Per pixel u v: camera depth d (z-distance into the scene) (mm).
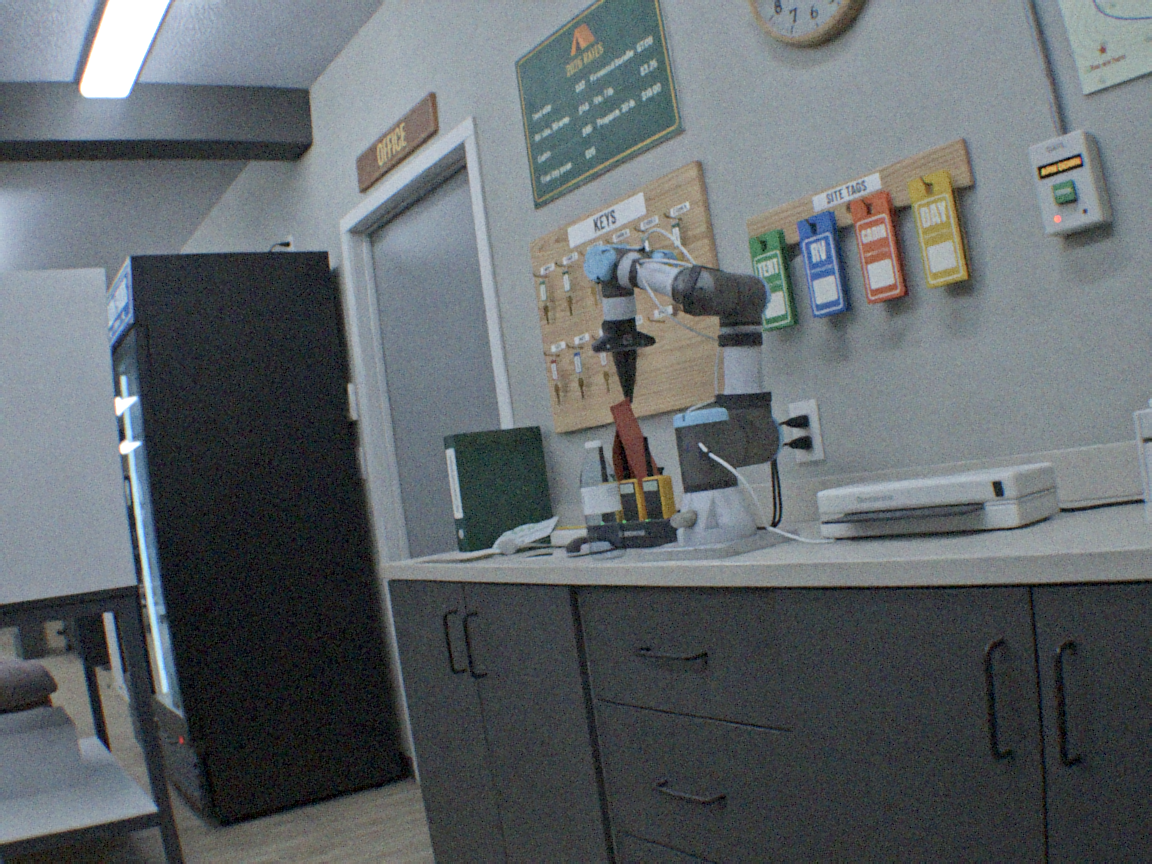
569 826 1810
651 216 2152
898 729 1163
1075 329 1393
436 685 2218
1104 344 1355
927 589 1120
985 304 1523
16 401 2553
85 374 2684
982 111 1480
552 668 1803
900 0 1577
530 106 2519
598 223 2309
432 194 3177
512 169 2629
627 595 1627
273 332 3458
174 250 5771
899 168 1613
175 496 3189
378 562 3604
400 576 2304
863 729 1210
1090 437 1388
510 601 1904
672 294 1618
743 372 1644
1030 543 1059
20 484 2535
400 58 3132
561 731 1799
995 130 1466
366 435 3552
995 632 1041
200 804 3145
